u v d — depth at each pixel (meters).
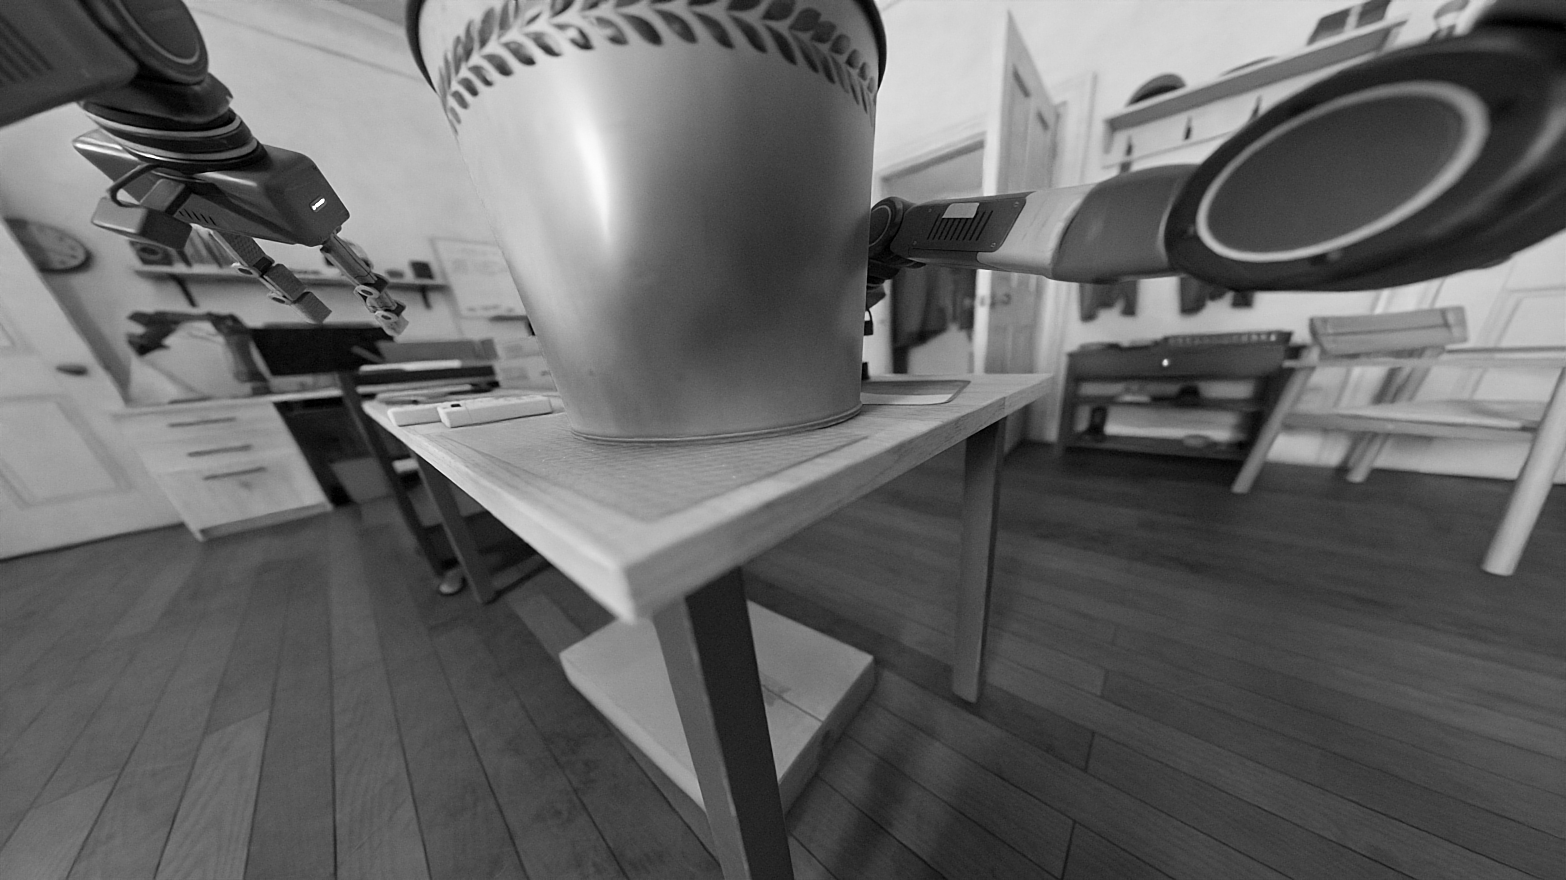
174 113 0.234
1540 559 1.003
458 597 1.175
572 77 0.190
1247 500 1.430
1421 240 0.137
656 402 0.256
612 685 0.720
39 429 1.697
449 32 0.201
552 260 0.234
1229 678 0.737
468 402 0.504
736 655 0.231
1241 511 1.354
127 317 1.720
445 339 2.740
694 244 0.219
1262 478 1.609
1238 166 0.170
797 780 0.579
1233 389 1.800
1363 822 0.518
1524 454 1.400
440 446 0.334
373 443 1.000
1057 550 1.198
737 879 0.298
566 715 0.758
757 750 0.261
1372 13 1.239
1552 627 0.798
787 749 0.583
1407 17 1.189
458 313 2.765
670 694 0.693
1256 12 1.456
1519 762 0.572
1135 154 1.747
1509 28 0.120
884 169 2.433
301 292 0.395
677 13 0.181
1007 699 0.727
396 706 0.806
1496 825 0.506
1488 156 0.124
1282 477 1.605
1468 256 0.151
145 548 1.708
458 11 0.193
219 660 0.978
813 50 0.208
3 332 1.613
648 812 0.588
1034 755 0.628
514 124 0.206
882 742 0.665
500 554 1.424
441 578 1.174
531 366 0.910
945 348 3.294
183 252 1.979
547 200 0.218
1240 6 1.474
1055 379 2.213
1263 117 0.163
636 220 0.213
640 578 0.130
